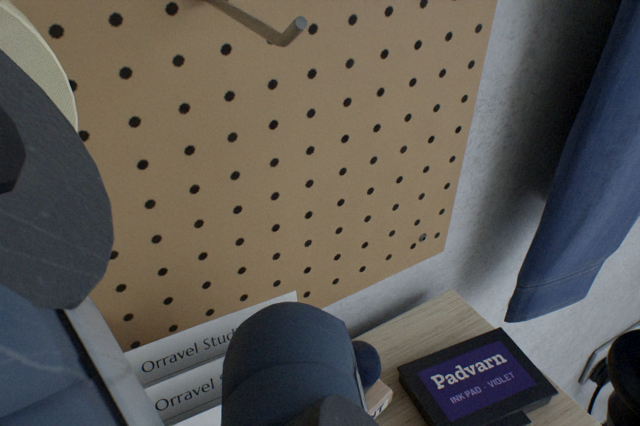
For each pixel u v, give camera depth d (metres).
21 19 0.197
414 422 0.454
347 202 0.407
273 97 0.324
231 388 0.072
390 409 0.462
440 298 0.552
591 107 0.451
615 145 0.471
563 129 0.549
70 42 0.251
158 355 0.328
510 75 0.461
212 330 0.339
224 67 0.298
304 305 0.080
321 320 0.077
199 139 0.313
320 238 0.412
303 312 0.078
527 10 0.430
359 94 0.358
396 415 0.459
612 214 0.547
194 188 0.329
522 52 0.454
